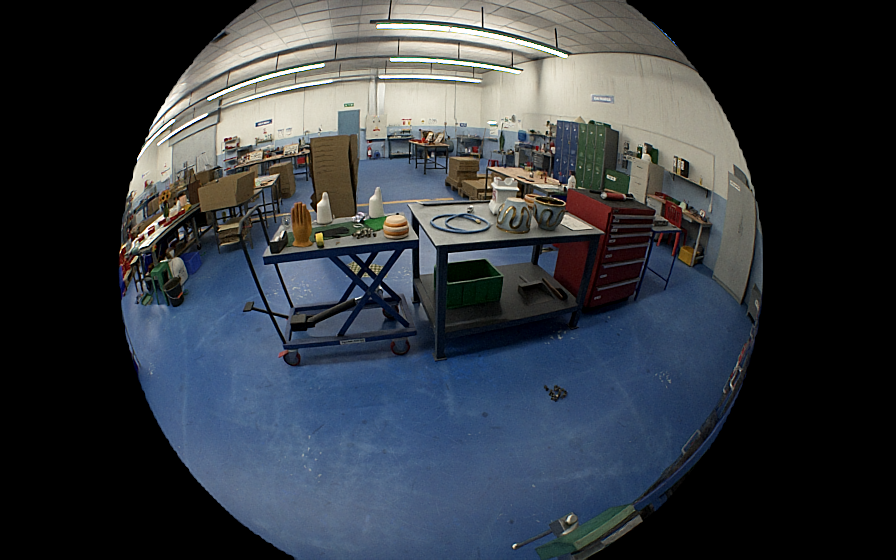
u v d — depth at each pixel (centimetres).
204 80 399.7
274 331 204.6
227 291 248.3
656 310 237.1
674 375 157.6
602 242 206.2
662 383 154.1
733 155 201.6
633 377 165.8
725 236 258.1
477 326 189.2
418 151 1123.5
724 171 249.1
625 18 203.6
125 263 221.9
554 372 179.5
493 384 172.8
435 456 127.3
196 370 147.8
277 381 160.8
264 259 138.7
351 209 429.6
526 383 172.4
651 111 392.3
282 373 167.8
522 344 205.8
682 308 236.5
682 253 347.6
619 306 246.4
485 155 1185.3
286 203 543.8
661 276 276.2
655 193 416.1
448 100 1100.4
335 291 261.5
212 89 545.6
